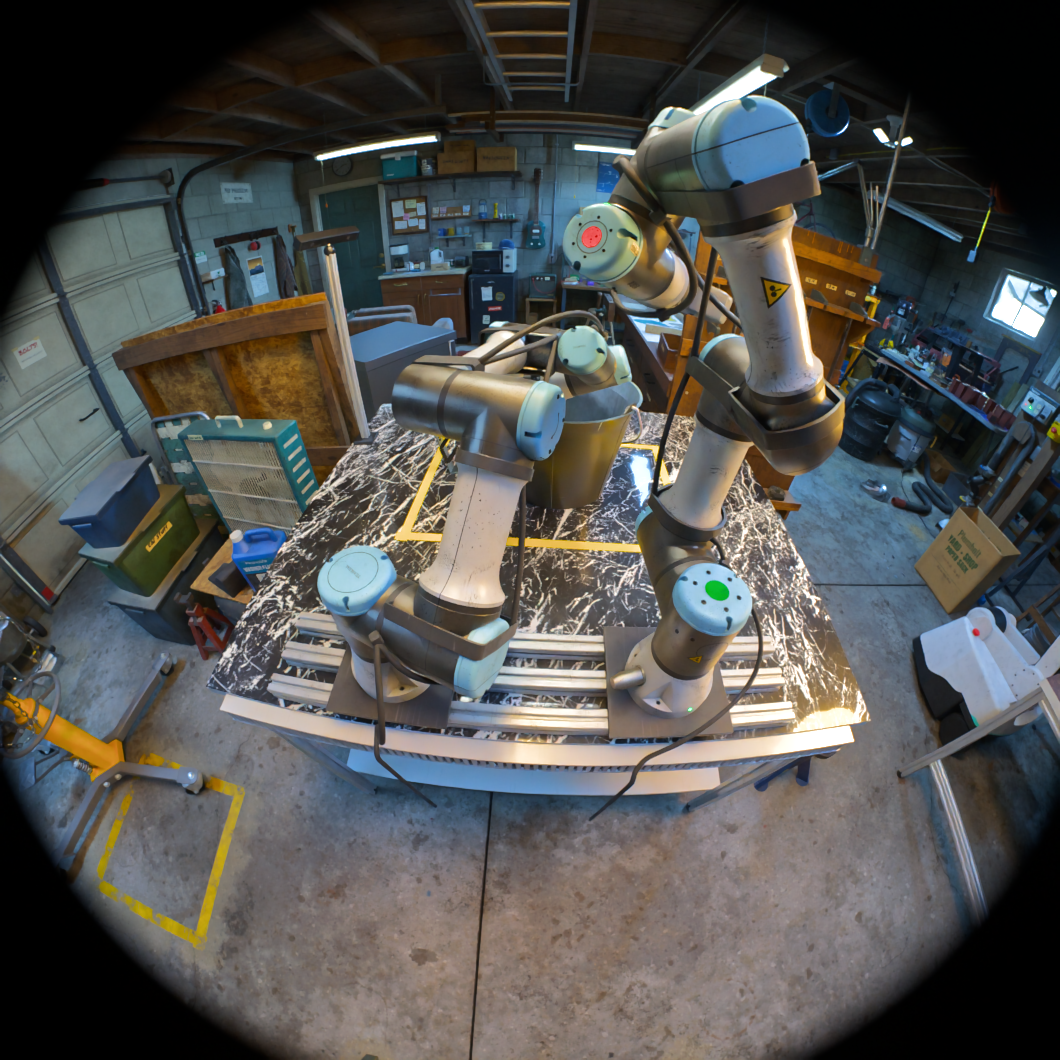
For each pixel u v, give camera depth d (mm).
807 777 1140
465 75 1788
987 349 2772
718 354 353
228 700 514
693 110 1474
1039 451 1388
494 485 361
